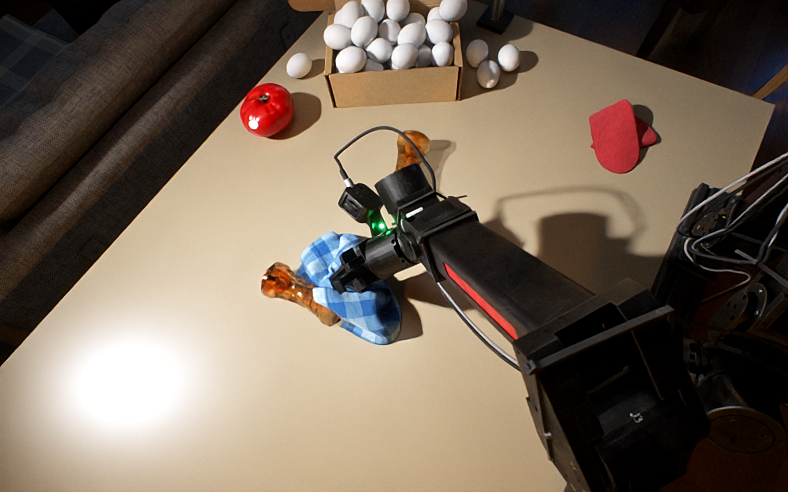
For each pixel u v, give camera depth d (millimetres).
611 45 1807
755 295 427
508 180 782
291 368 680
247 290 738
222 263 762
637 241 718
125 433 661
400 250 555
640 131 792
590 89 848
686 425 255
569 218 743
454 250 383
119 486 632
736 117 797
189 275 758
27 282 870
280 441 639
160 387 685
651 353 252
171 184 837
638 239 719
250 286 740
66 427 672
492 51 906
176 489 625
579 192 761
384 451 623
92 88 869
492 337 675
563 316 261
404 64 770
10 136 824
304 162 832
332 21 849
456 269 371
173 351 706
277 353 691
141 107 967
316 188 807
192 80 998
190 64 1008
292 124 871
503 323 319
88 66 872
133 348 713
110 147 930
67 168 914
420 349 676
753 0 1843
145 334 721
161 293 748
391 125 851
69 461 651
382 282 688
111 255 786
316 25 978
